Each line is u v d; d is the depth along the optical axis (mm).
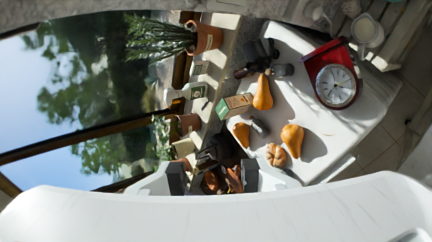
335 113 438
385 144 955
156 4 224
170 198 67
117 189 1368
